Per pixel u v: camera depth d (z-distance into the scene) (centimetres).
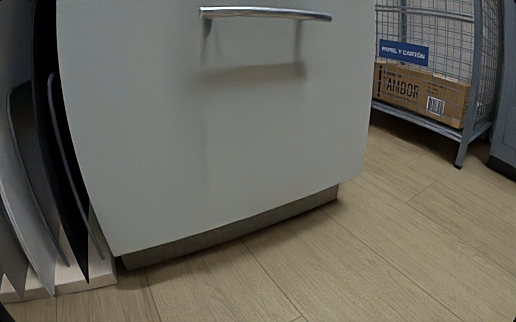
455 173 68.5
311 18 28.3
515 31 44.3
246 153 36.5
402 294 34.7
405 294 34.6
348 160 48.1
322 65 37.0
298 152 41.1
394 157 79.7
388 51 85.6
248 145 36.2
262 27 30.4
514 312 22.5
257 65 32.2
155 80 27.0
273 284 39.7
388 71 89.6
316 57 36.0
